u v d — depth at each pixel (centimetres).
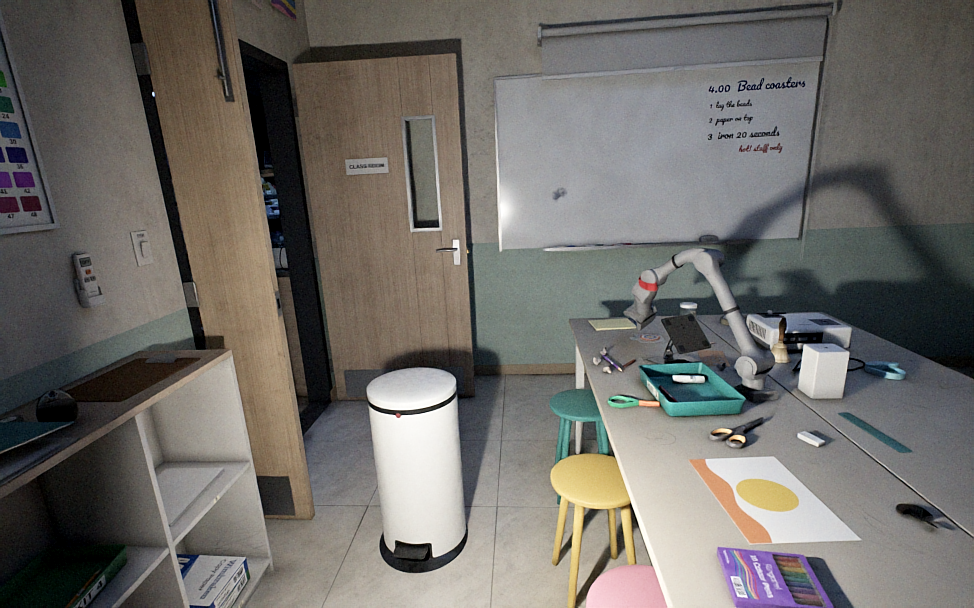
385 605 176.8
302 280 323.4
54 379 142.8
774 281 344.3
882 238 331.1
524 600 175.8
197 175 185.2
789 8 299.6
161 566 140.5
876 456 120.7
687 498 109.0
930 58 300.9
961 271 332.8
